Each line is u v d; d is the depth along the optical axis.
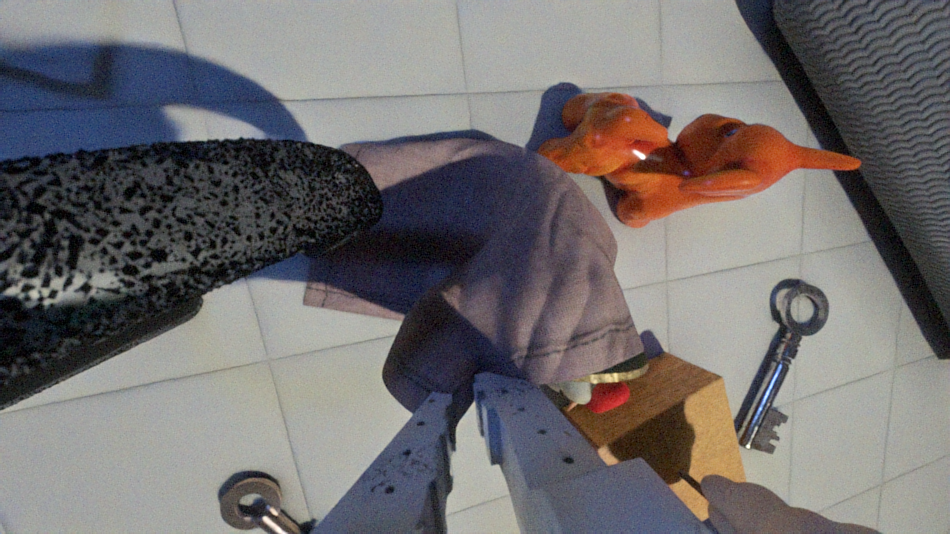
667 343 0.225
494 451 0.091
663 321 0.221
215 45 0.141
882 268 0.268
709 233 0.220
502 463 0.088
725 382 0.244
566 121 0.176
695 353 0.232
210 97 0.143
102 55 0.132
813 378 0.267
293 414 0.171
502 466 0.089
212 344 0.157
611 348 0.093
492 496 0.208
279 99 0.149
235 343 0.159
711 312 0.230
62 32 0.129
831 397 0.276
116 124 0.137
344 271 0.166
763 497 0.141
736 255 0.228
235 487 0.163
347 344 0.173
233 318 0.158
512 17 0.169
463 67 0.167
